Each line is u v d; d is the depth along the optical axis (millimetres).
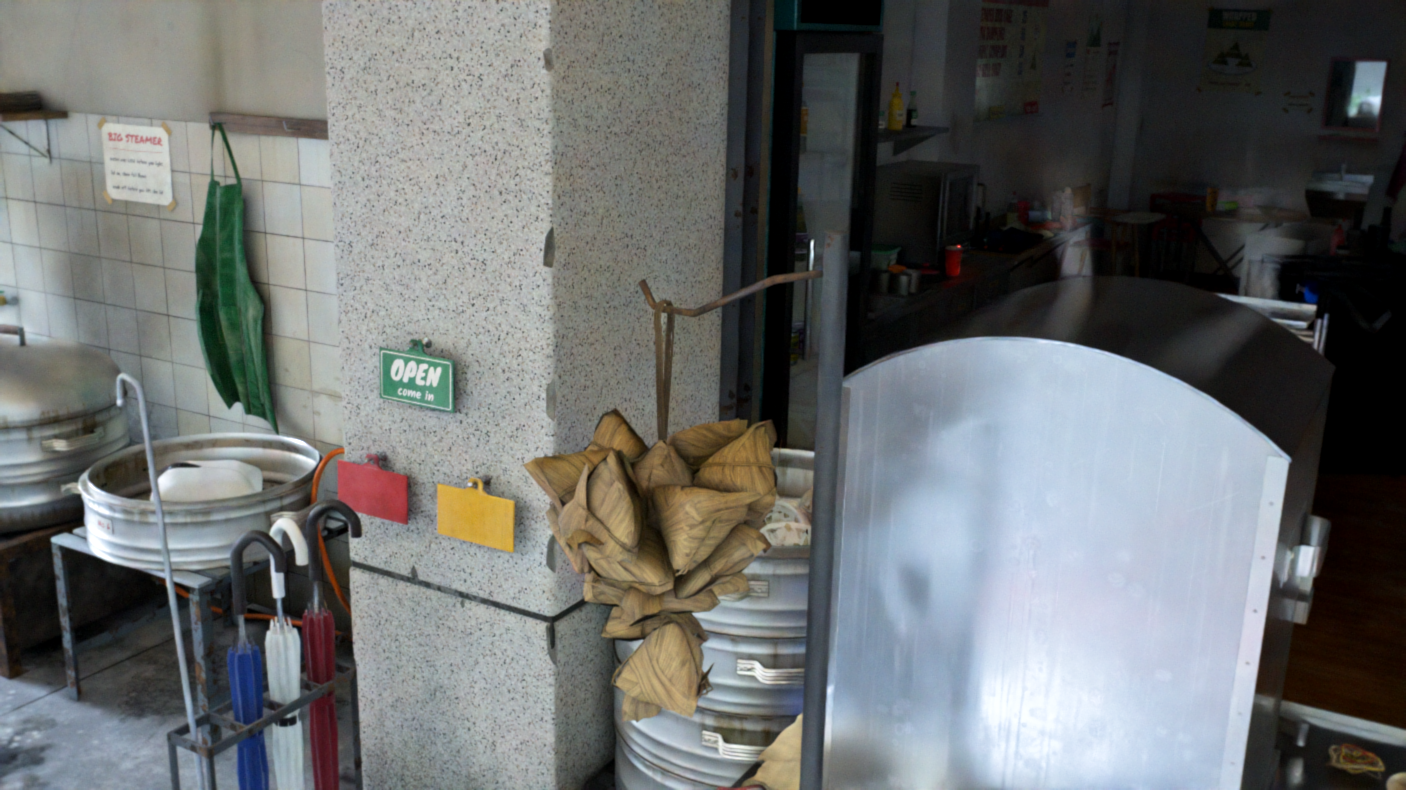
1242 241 9955
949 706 1662
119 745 3408
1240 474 1424
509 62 2391
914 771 1708
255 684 2585
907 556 1644
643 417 2822
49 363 3791
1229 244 10005
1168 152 10073
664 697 1349
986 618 1610
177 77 3882
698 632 1481
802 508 2762
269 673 2664
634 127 2618
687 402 2980
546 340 2493
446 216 2543
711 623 2451
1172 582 1487
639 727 2617
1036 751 1617
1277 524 1415
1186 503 1459
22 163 4328
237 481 3509
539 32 2345
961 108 6178
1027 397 1522
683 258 2865
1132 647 1527
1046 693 1593
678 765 2561
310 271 3791
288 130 3625
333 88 2612
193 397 4168
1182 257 10194
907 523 1634
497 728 2784
